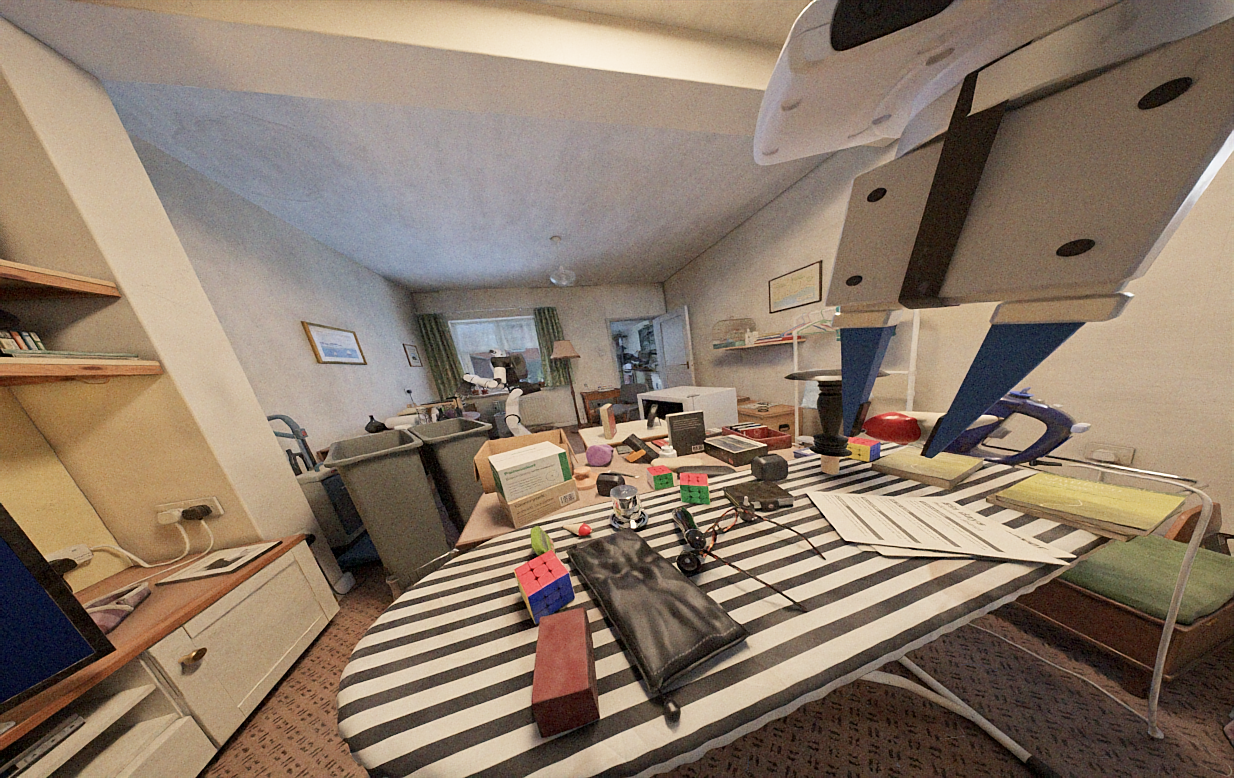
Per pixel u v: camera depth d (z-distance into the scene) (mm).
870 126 119
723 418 1652
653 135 1346
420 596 369
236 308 1306
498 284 3318
